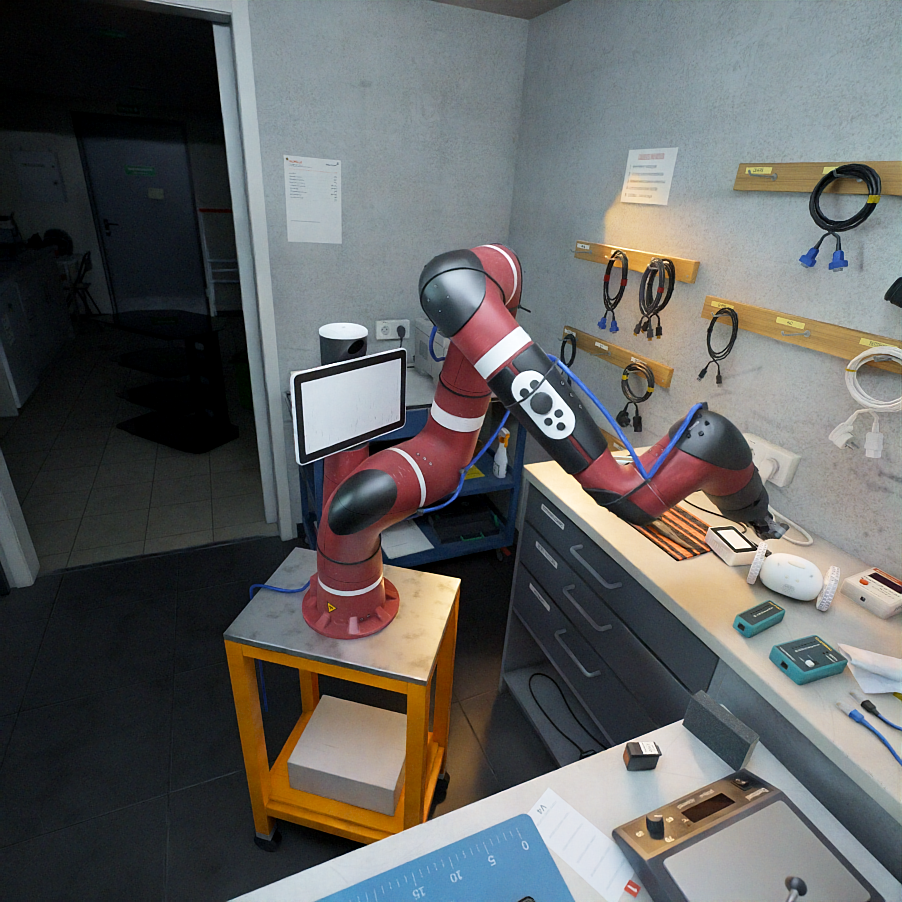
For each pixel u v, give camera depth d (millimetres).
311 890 675
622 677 1257
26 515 2726
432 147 2173
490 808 777
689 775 838
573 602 1340
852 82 1118
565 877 704
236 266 6568
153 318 3407
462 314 749
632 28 1639
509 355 751
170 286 6523
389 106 2054
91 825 1461
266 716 1785
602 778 826
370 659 1057
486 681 1961
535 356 756
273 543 2631
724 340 1474
